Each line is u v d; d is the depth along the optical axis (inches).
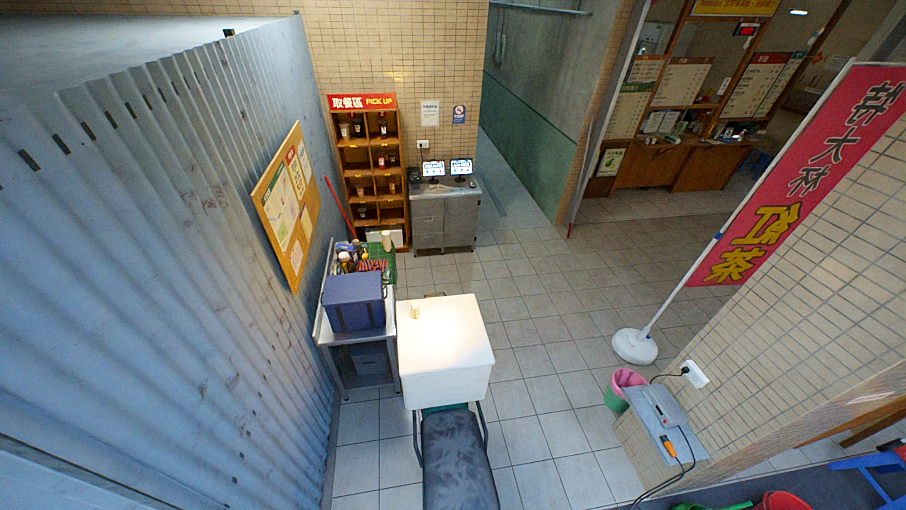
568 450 87.11
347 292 73.62
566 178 152.71
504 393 99.13
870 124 62.42
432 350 59.34
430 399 63.87
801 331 45.39
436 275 139.50
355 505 77.04
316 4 96.91
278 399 57.92
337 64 107.88
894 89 58.15
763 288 49.73
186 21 78.45
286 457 58.04
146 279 30.45
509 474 82.54
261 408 50.36
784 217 76.91
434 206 130.62
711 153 185.19
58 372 22.32
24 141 21.45
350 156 128.91
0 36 51.94
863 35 170.38
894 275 36.31
